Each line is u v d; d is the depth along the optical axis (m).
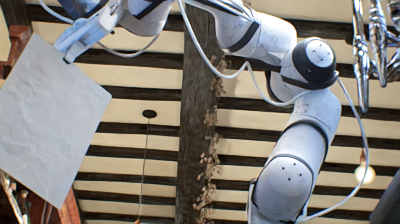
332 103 1.596
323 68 1.563
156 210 6.071
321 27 3.770
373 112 4.467
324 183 5.445
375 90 4.317
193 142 4.563
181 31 3.867
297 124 1.556
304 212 1.496
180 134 4.486
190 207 5.457
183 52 4.093
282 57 1.643
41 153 1.309
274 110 4.503
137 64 4.162
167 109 4.643
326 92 1.606
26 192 3.529
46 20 3.853
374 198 5.550
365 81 1.608
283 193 1.389
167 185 5.553
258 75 4.250
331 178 5.365
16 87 1.323
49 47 1.413
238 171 5.353
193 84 3.984
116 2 1.529
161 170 5.411
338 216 5.852
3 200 2.948
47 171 1.304
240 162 5.153
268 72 1.716
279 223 1.481
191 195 5.265
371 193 5.477
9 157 1.258
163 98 4.469
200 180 5.034
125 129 4.822
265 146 4.996
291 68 1.599
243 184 5.472
